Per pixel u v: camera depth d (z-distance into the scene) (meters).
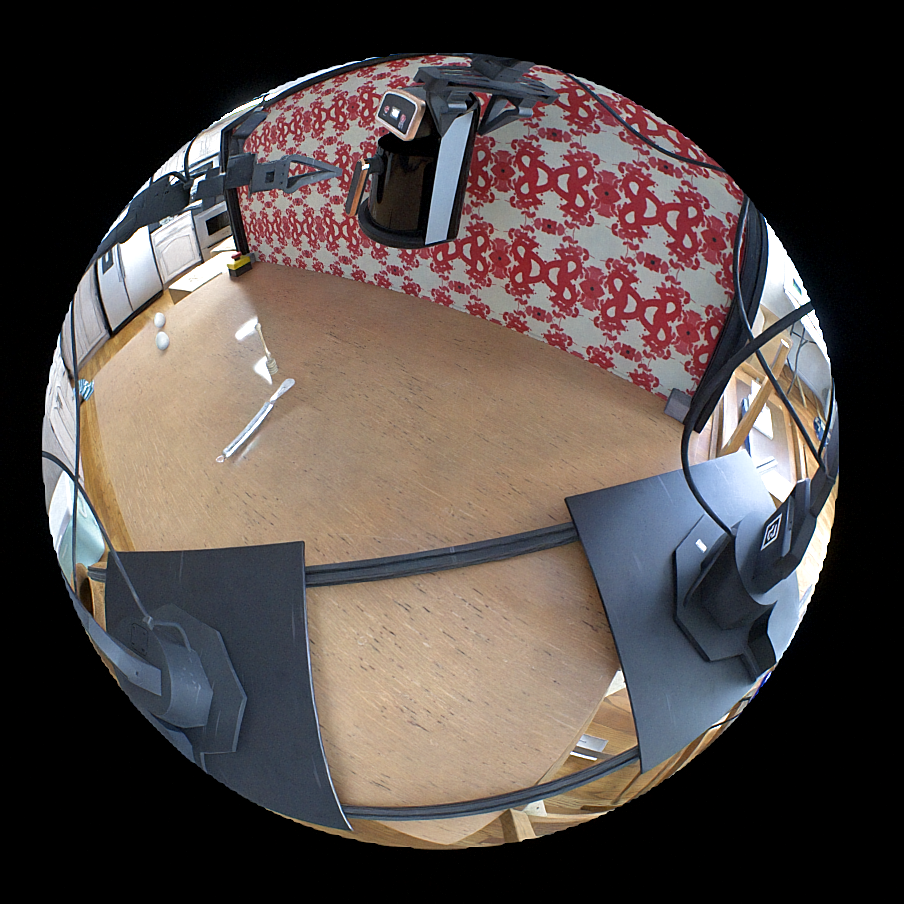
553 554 0.409
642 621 0.321
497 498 0.460
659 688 0.266
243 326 0.771
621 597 0.342
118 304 2.456
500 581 0.392
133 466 0.506
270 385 0.616
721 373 0.168
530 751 0.263
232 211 0.915
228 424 0.559
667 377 0.539
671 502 0.412
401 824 0.196
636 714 0.252
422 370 0.620
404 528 0.438
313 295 0.836
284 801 0.182
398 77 0.360
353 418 0.554
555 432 0.526
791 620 0.210
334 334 0.708
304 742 0.249
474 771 0.252
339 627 0.359
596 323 0.570
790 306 1.586
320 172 0.344
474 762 0.259
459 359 0.637
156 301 3.010
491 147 0.437
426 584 0.392
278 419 0.560
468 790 0.235
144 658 0.211
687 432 0.214
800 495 0.208
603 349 0.595
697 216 0.318
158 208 0.203
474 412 0.555
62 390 1.282
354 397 0.584
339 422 0.550
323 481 0.483
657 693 0.263
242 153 0.243
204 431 0.552
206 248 3.283
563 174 0.411
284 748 0.240
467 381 0.600
